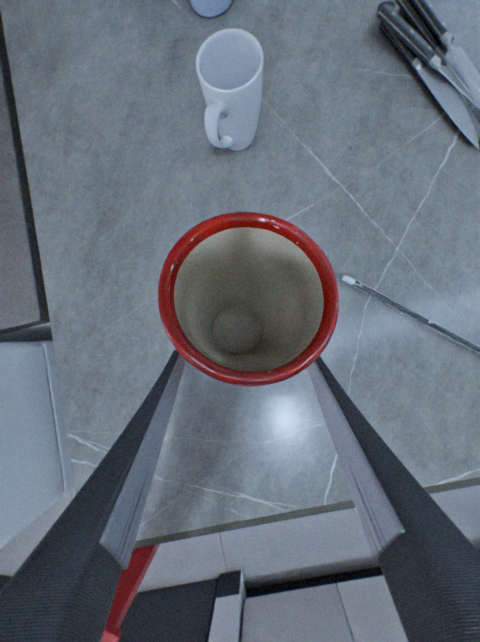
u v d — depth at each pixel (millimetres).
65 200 382
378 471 61
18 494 344
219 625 969
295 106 365
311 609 967
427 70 339
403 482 59
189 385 345
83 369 359
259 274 142
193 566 1187
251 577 1164
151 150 378
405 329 329
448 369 321
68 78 398
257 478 328
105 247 371
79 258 373
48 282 374
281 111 366
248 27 381
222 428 337
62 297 370
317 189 353
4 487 330
